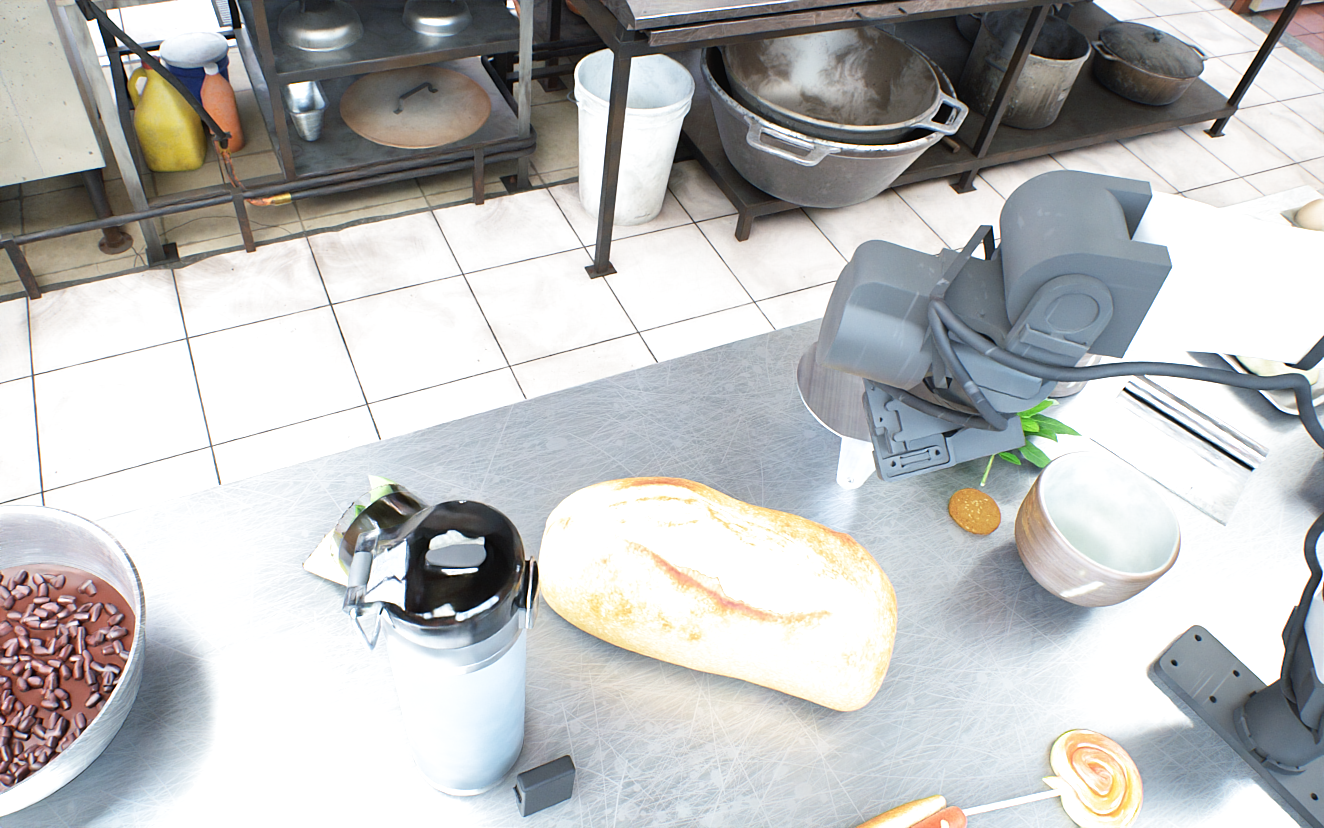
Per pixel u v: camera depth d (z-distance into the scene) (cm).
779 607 64.2
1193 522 86.0
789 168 224.1
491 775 61.1
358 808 62.2
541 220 245.6
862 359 48.0
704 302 231.8
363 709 66.6
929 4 207.7
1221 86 343.7
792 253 248.0
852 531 81.3
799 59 254.1
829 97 257.2
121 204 233.0
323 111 224.8
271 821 61.0
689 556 65.0
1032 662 74.8
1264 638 78.5
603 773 65.6
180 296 214.5
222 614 70.1
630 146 226.0
